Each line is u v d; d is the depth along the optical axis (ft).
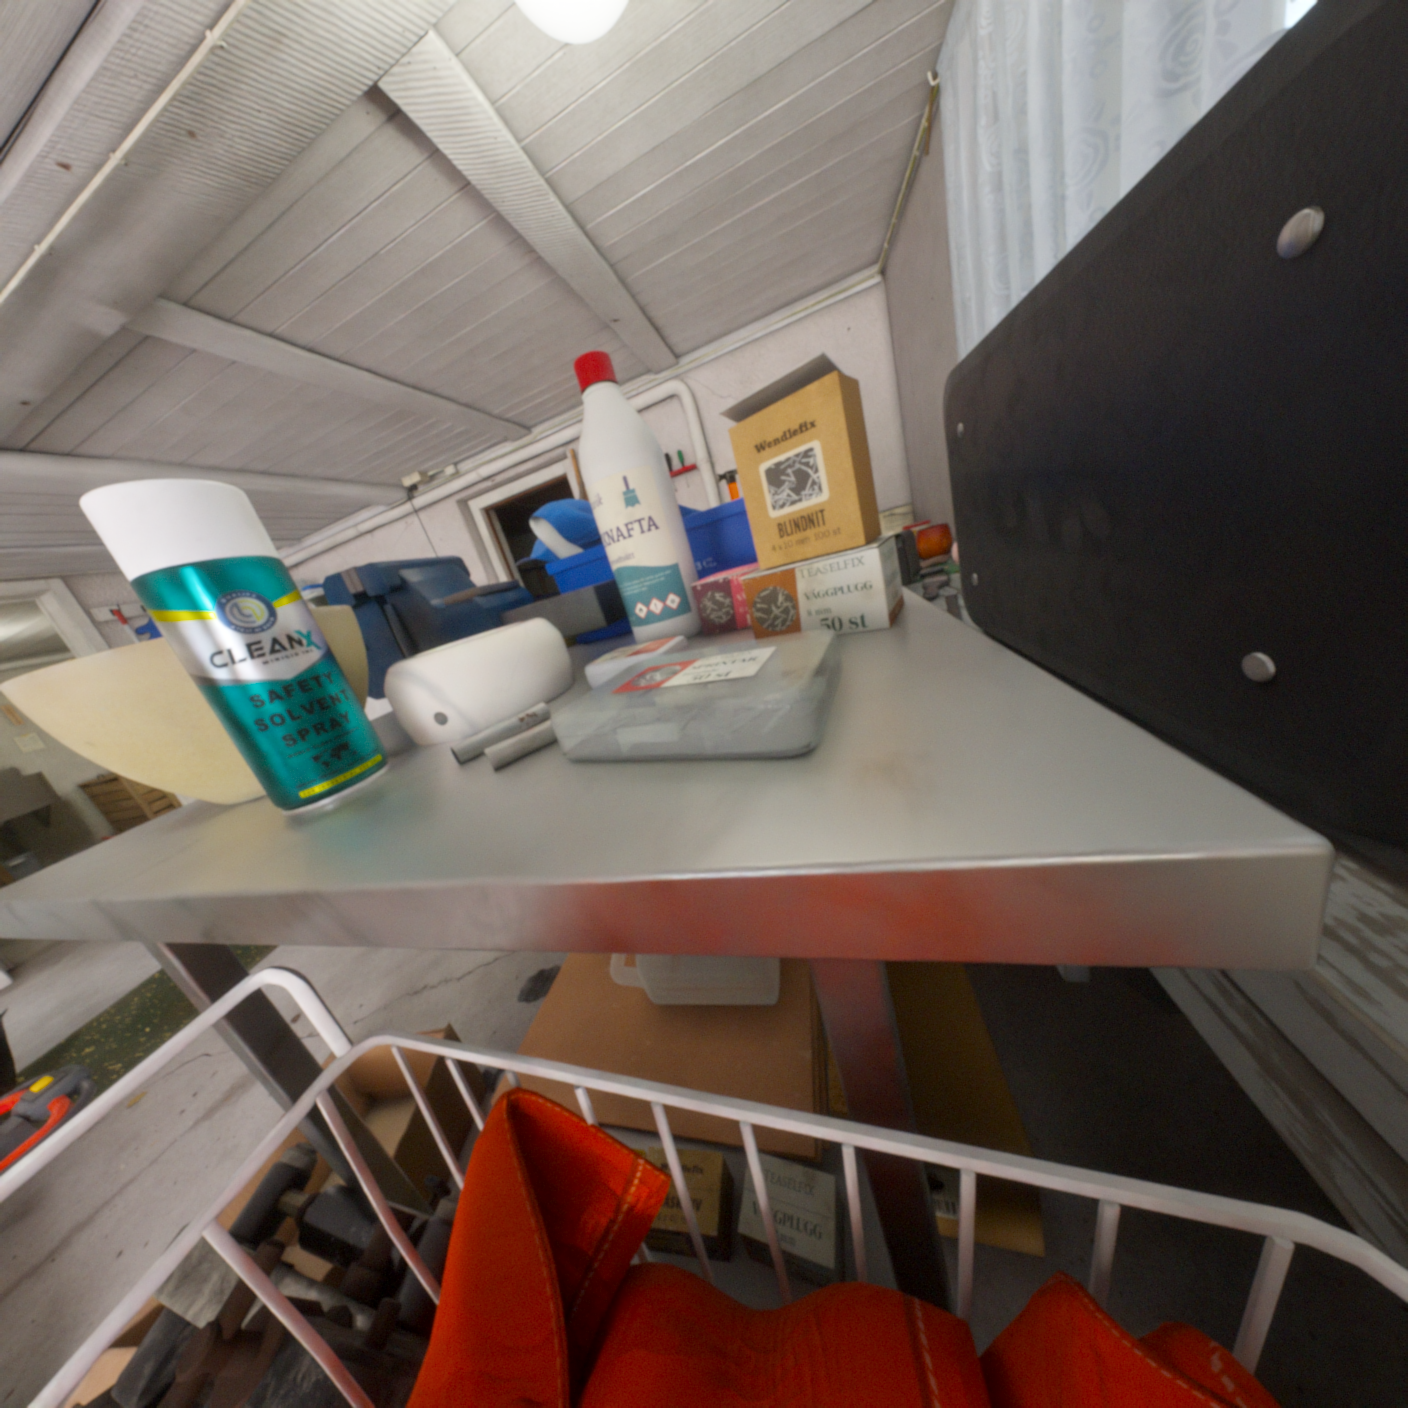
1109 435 0.876
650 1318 0.491
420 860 0.502
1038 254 2.341
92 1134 3.626
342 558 9.887
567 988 2.525
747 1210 1.388
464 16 2.241
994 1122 1.707
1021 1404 0.393
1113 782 0.312
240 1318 0.757
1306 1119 0.575
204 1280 1.105
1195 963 0.270
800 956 0.352
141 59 1.981
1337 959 0.525
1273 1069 0.611
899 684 0.579
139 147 2.280
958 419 1.591
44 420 4.079
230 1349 0.738
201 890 0.605
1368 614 0.523
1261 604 0.646
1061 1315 0.383
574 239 3.768
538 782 0.620
